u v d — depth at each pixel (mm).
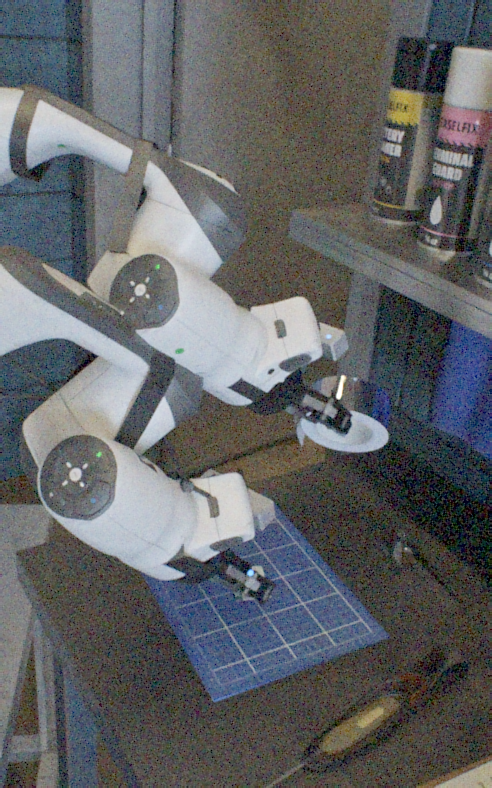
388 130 896
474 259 831
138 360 670
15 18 2006
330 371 2942
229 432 2728
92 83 1979
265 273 2521
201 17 2005
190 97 2082
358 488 1147
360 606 924
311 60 2281
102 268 749
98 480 626
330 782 721
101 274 744
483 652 880
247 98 2197
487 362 940
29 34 2041
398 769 739
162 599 908
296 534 1035
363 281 1246
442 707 807
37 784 1501
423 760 750
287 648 857
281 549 1005
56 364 2511
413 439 1237
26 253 590
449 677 820
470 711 805
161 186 738
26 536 1256
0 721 950
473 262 821
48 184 2241
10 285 558
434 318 1146
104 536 638
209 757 734
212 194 728
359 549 1023
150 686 801
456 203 811
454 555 1028
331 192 2555
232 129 2209
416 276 794
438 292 772
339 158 2514
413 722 788
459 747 766
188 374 708
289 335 754
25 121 728
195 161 2176
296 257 2579
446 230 825
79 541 992
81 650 835
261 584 815
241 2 2059
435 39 856
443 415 1007
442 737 774
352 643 871
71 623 868
